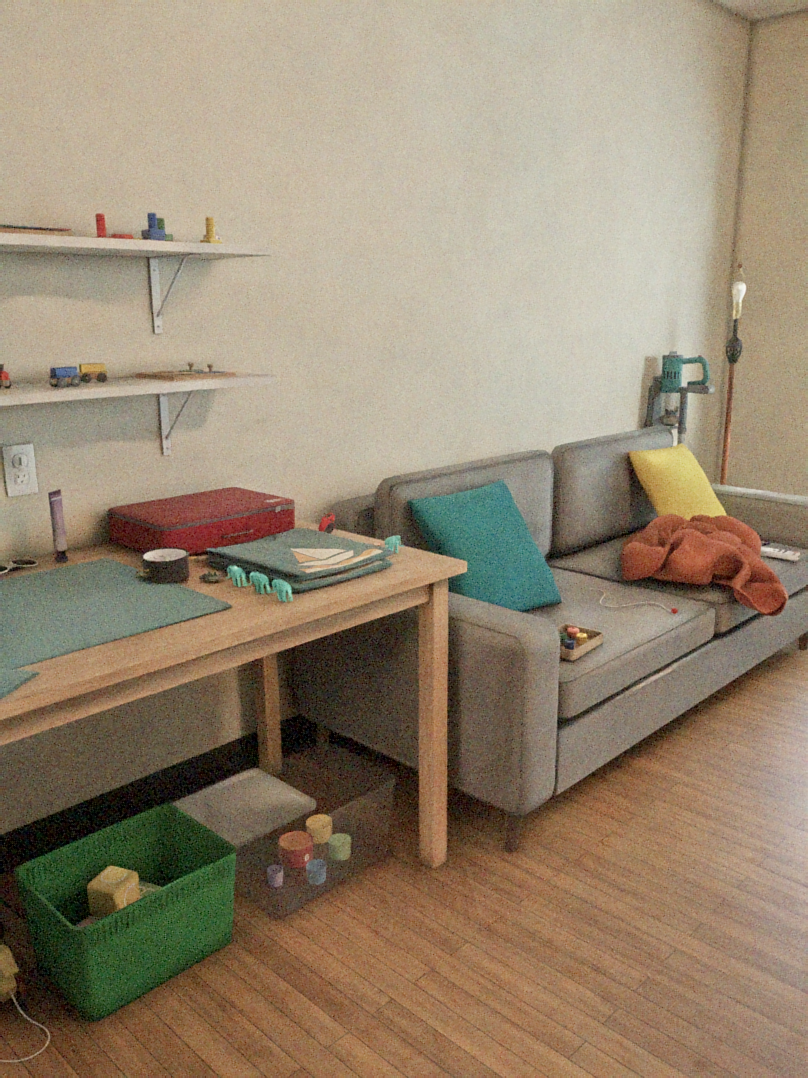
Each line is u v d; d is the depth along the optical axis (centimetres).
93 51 199.9
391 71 262.0
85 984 168.6
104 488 219.6
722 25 390.3
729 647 288.8
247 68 228.1
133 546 210.9
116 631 158.4
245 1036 168.2
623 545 321.9
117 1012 174.1
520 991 179.0
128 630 158.9
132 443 222.9
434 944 192.4
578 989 179.5
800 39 395.0
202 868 182.2
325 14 242.3
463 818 239.7
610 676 233.2
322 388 263.6
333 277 259.5
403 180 272.6
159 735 243.1
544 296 332.1
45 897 187.5
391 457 288.9
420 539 260.7
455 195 289.7
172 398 228.8
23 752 216.0
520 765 212.0
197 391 233.7
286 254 246.4
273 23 231.3
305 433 261.9
